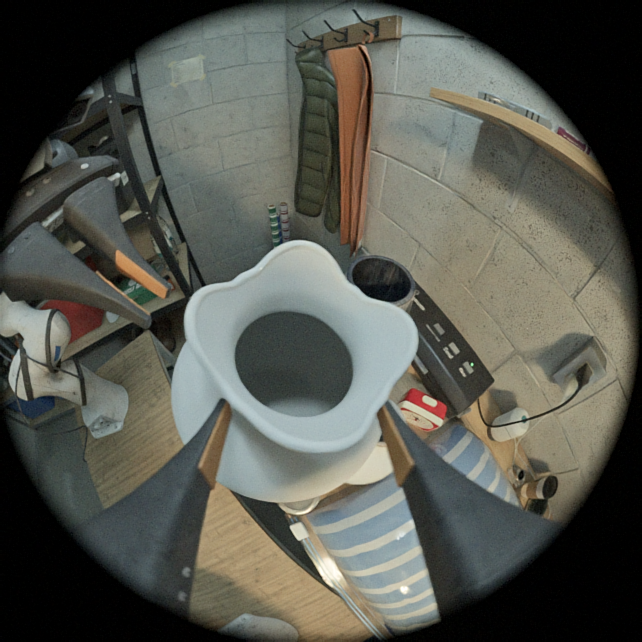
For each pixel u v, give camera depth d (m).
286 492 0.102
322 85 0.509
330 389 0.213
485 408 0.483
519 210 0.289
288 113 0.902
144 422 0.510
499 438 0.390
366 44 0.304
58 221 0.068
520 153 0.194
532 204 0.255
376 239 0.799
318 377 0.220
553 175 0.182
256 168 1.102
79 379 0.356
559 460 0.270
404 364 0.093
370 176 0.663
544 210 0.236
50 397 0.939
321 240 1.260
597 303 0.180
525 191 0.256
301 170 0.818
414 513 0.052
